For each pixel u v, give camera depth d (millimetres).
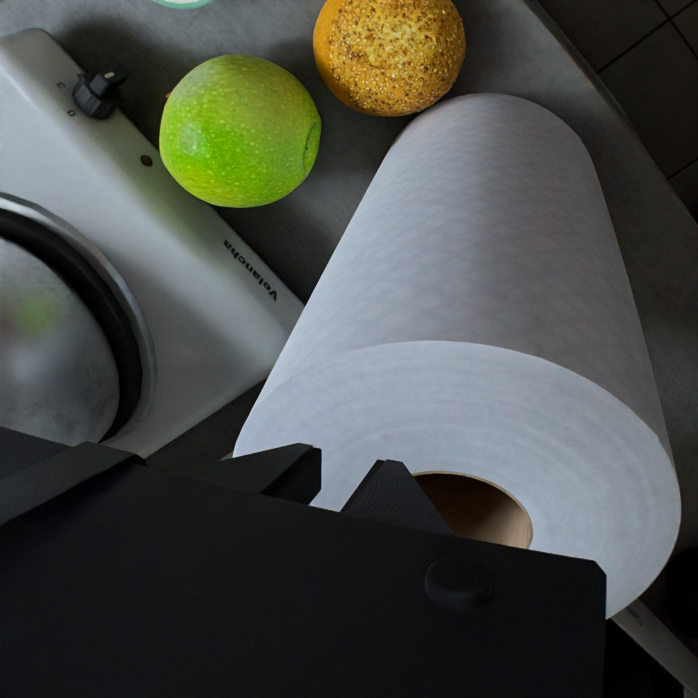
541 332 147
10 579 55
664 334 382
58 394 331
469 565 58
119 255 358
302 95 307
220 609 54
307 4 320
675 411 411
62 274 358
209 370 391
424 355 145
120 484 73
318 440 166
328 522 68
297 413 163
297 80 314
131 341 379
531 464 156
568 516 164
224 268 360
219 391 399
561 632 52
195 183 308
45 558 58
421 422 156
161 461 547
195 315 370
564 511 163
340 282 191
